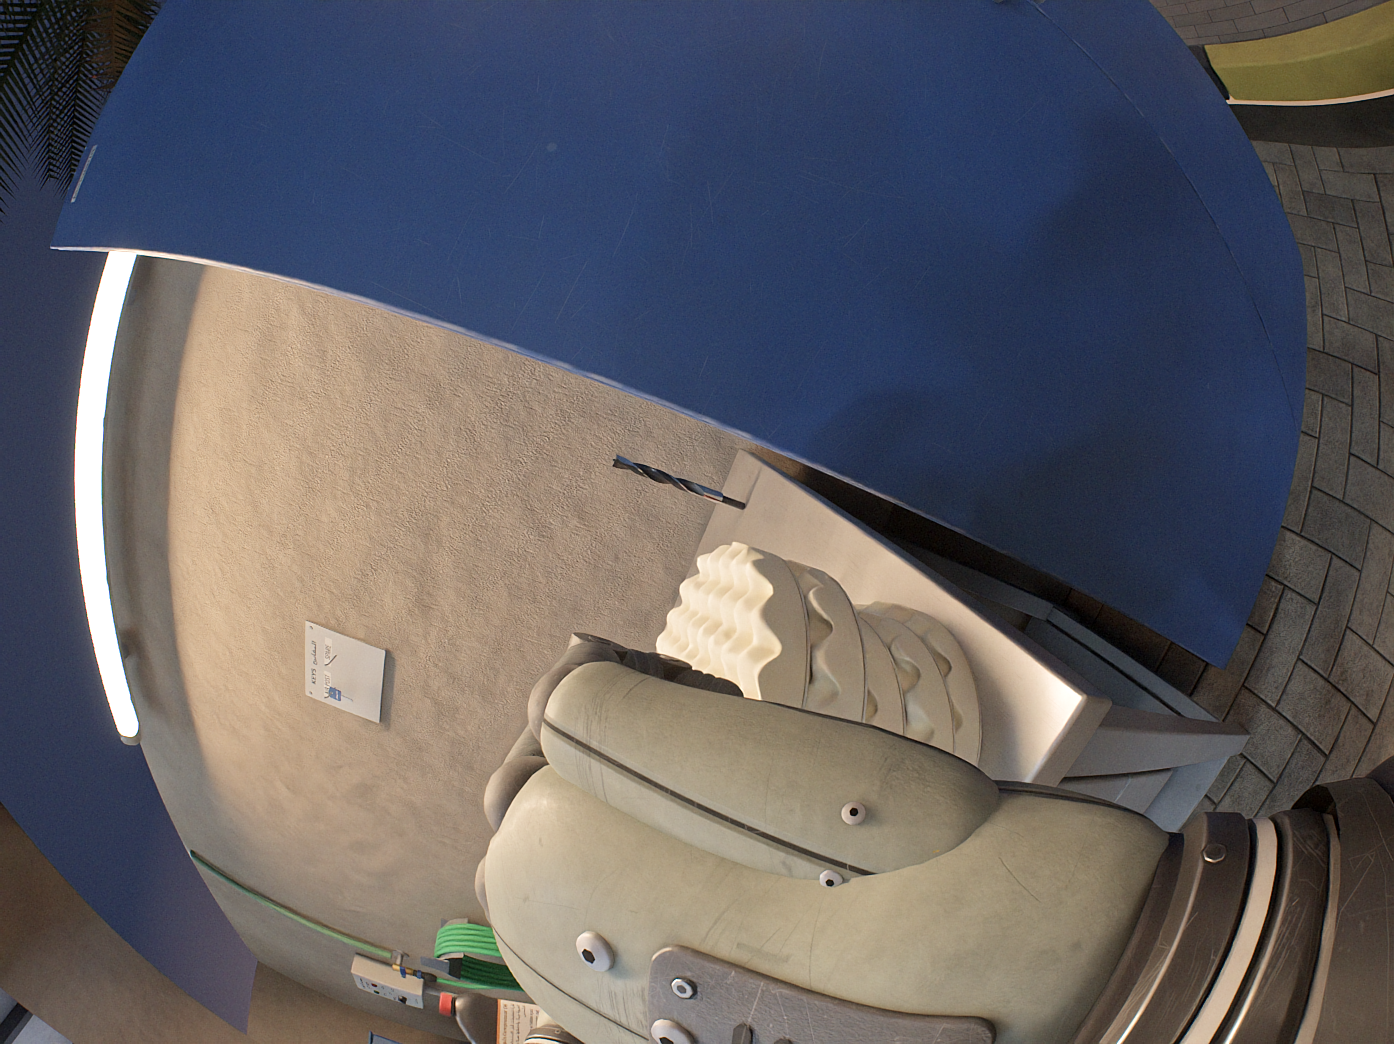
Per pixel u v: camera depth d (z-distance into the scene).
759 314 0.238
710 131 0.203
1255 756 0.425
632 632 0.796
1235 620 0.485
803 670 0.192
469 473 0.669
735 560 0.241
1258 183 0.265
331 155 0.165
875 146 0.218
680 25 0.179
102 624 0.466
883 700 0.198
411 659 0.737
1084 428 0.300
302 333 0.551
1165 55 0.191
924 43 0.196
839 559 0.382
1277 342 0.346
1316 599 0.380
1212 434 0.343
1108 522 0.334
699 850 0.052
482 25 0.158
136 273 0.391
